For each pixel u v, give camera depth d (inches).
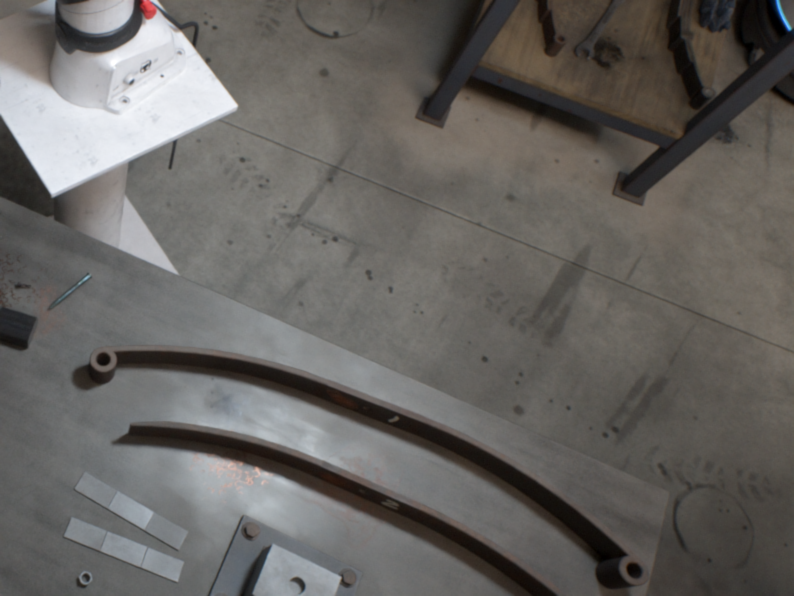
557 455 38.48
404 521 37.28
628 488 37.93
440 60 89.76
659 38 79.03
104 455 38.31
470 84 88.58
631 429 74.36
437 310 78.60
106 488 37.64
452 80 81.22
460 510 37.49
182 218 82.14
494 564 36.28
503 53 78.21
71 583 36.16
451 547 36.87
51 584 36.14
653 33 79.26
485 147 85.58
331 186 83.66
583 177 84.30
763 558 70.19
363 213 82.51
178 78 50.28
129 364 40.00
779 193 83.77
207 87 50.04
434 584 36.26
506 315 78.46
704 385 75.98
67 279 41.68
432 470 38.17
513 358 76.83
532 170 84.57
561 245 81.33
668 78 77.26
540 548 36.88
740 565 69.96
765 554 70.32
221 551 36.72
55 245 42.40
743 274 80.30
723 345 77.49
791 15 82.97
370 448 38.53
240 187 83.53
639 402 75.32
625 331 77.94
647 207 83.04
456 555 36.74
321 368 40.00
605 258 80.83
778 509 71.76
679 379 76.18
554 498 36.32
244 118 86.70
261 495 37.67
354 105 87.43
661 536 70.81
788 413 75.04
